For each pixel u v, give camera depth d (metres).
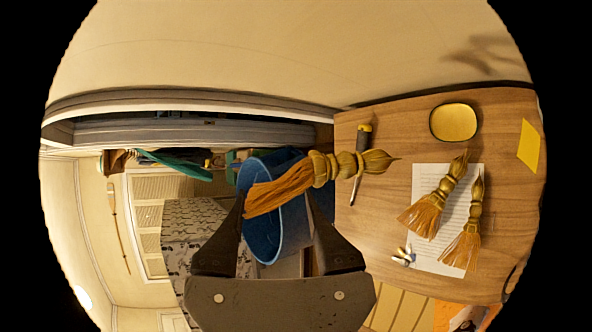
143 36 0.147
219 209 2.038
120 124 0.915
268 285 0.094
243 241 1.362
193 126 1.219
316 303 0.085
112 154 1.227
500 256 0.162
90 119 1.746
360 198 0.488
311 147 1.886
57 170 0.927
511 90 0.145
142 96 0.302
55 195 0.797
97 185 1.876
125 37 0.131
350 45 0.230
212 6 0.138
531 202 0.107
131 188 2.286
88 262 1.387
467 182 0.261
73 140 0.652
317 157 0.196
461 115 0.263
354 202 0.504
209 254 0.112
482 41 0.116
